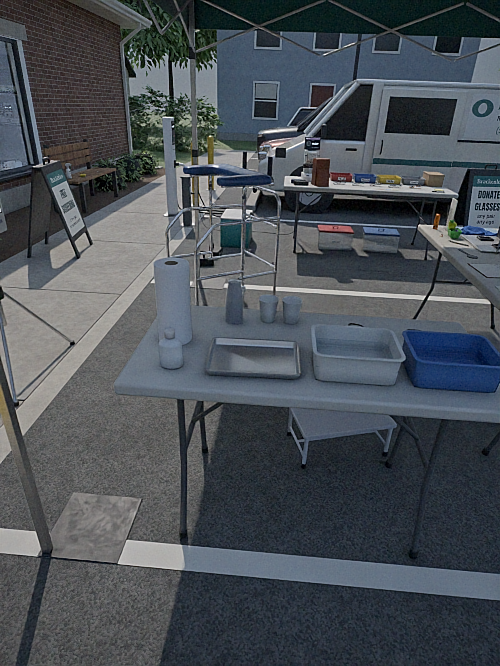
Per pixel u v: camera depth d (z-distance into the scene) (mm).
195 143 3642
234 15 3206
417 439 1681
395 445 1955
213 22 3282
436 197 4590
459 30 3191
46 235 4937
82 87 8241
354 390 1313
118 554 1614
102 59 9014
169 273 1388
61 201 4444
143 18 9621
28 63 6524
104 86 9196
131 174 8910
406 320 1766
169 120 5856
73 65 7852
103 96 9180
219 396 1293
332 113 6277
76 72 7977
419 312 3425
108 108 9470
